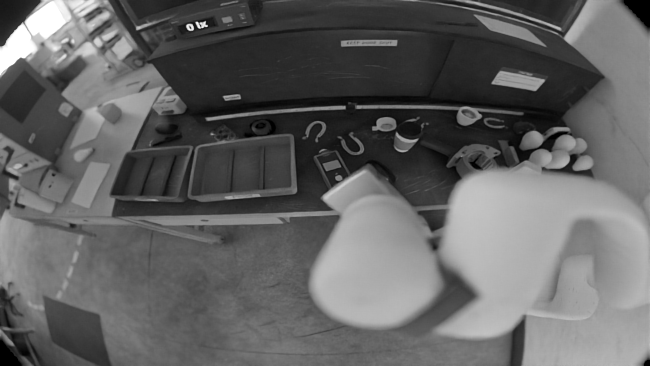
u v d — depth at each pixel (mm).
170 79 528
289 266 1262
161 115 769
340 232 162
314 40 465
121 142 729
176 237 1335
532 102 647
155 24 508
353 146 677
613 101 464
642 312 288
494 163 577
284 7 505
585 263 284
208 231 1179
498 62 492
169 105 700
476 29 451
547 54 425
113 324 1070
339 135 694
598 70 433
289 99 684
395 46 485
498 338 1027
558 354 626
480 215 109
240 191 625
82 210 618
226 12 387
